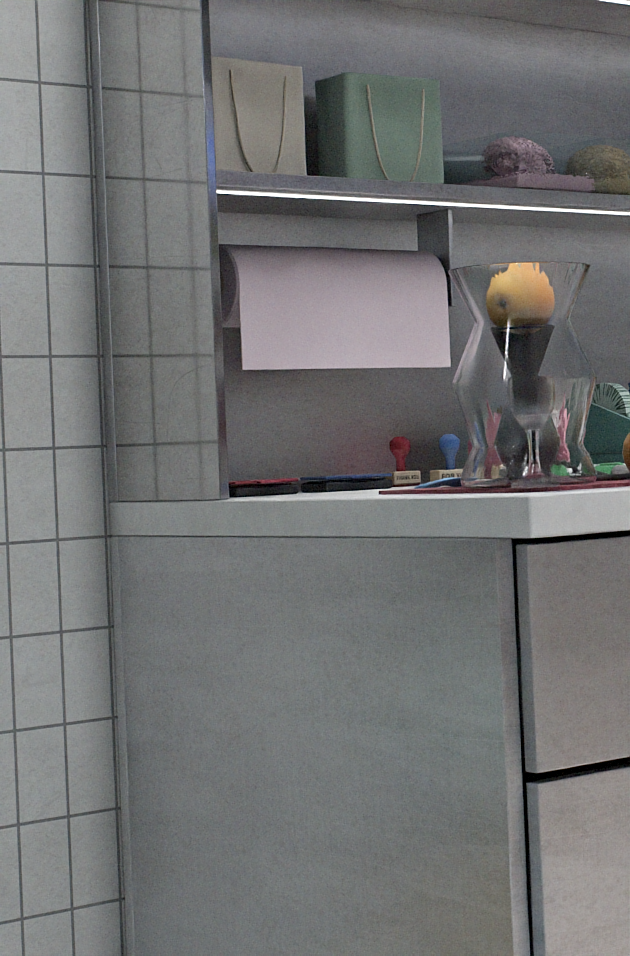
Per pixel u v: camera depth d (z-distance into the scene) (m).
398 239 2.745
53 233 2.441
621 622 2.034
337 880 2.150
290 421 2.620
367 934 2.114
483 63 2.854
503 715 1.955
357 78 2.549
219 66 2.410
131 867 2.448
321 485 2.485
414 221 2.764
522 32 2.903
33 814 2.391
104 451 2.472
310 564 2.174
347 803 2.135
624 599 2.038
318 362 2.480
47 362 2.428
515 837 1.957
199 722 2.334
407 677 2.059
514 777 1.959
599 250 2.980
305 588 2.182
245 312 2.416
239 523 2.269
